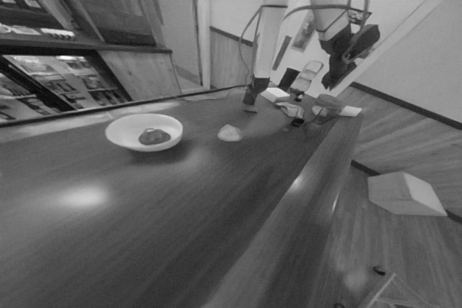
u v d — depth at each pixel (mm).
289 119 558
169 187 247
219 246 203
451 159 1327
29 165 218
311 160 393
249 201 265
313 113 668
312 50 1359
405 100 1222
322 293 918
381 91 1273
